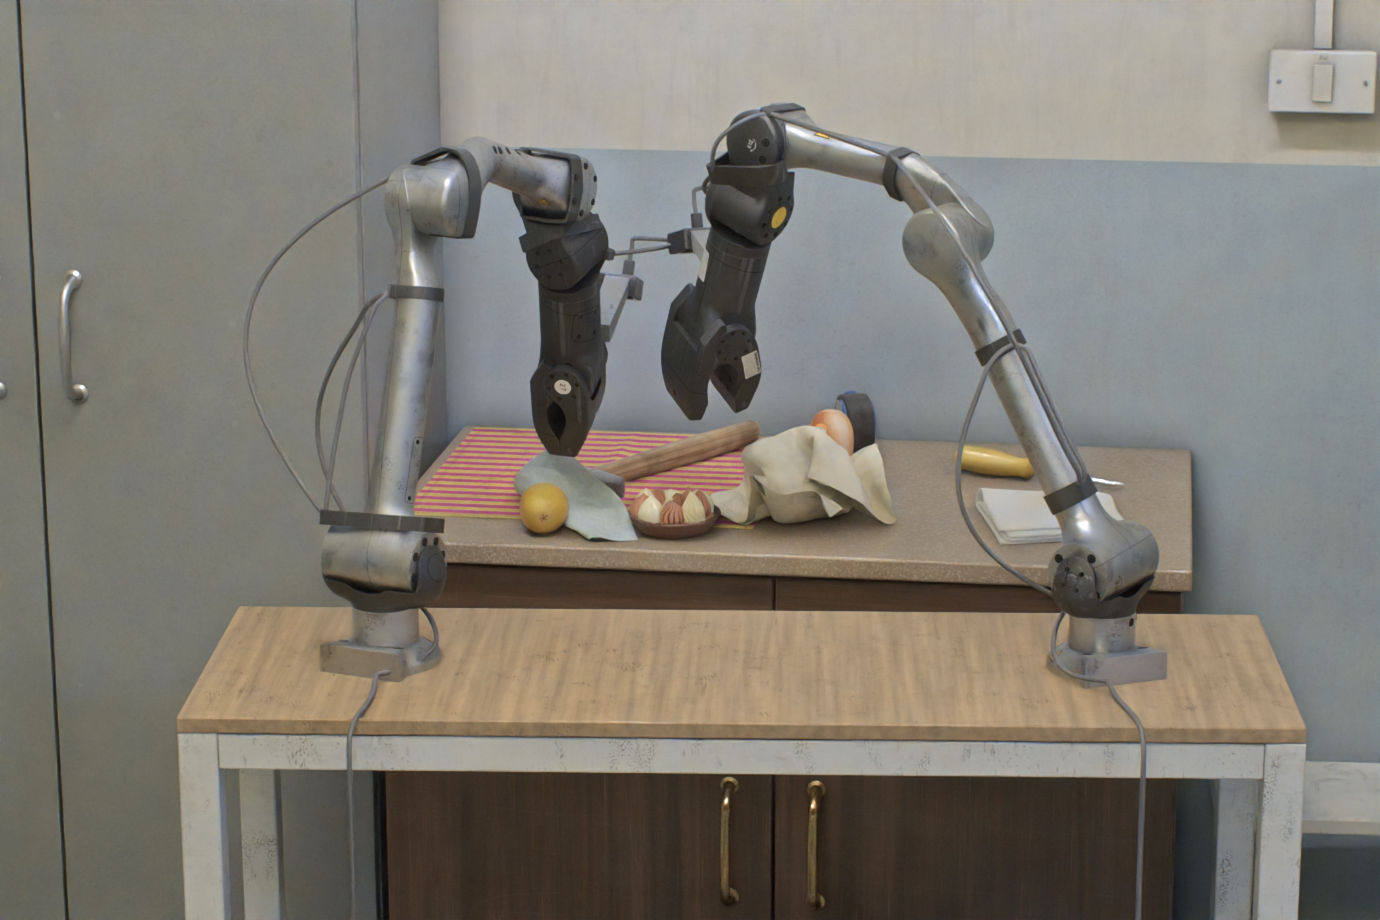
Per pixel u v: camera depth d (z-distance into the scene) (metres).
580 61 3.860
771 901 3.566
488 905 3.607
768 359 3.917
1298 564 3.886
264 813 3.406
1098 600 3.116
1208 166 3.785
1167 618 3.342
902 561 3.430
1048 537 3.485
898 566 3.431
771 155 3.257
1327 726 3.930
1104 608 3.122
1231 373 3.841
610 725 3.043
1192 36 3.751
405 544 3.148
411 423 3.170
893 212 3.851
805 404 3.924
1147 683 3.144
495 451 3.859
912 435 3.915
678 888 3.570
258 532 3.623
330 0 3.462
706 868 3.559
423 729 3.050
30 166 3.555
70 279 3.566
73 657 3.692
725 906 3.567
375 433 3.625
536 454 3.845
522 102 3.882
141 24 3.498
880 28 3.800
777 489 3.542
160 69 3.508
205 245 3.549
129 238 3.560
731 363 3.389
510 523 3.565
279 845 3.428
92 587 3.667
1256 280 3.810
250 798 3.403
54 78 3.527
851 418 3.818
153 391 3.599
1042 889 3.510
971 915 3.529
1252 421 3.852
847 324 3.892
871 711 3.067
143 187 3.543
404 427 3.168
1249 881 3.387
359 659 3.163
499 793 3.572
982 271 3.173
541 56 3.865
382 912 3.737
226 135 3.515
